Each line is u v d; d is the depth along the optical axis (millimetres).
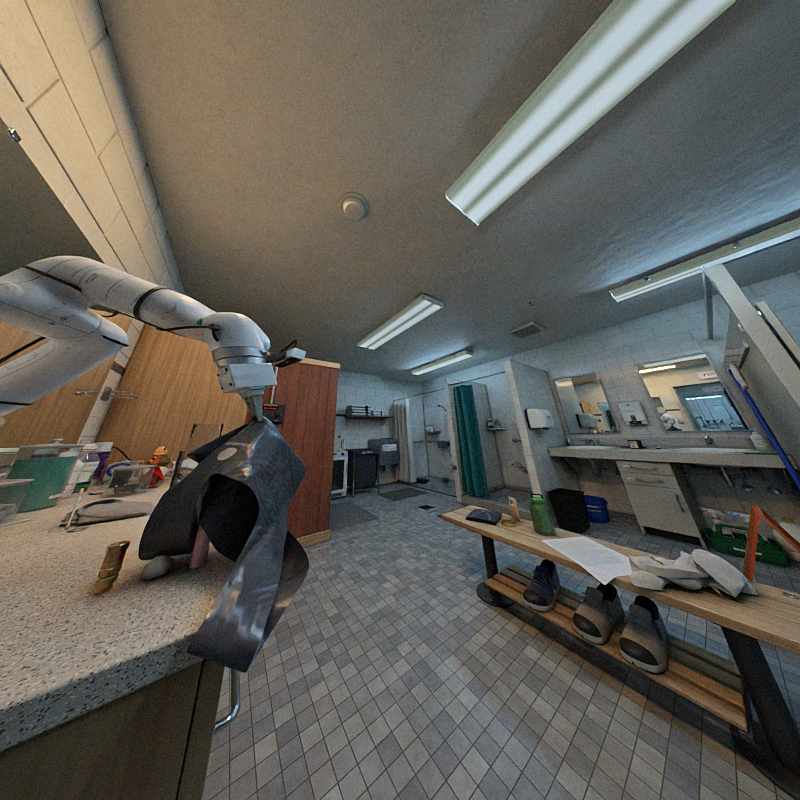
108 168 761
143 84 747
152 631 197
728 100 819
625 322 2485
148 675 177
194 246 1378
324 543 1761
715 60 729
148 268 1158
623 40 648
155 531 284
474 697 710
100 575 251
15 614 221
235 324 359
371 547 1679
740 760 562
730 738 602
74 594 248
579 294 1966
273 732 638
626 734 615
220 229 1271
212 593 244
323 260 1513
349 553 1601
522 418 2274
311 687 751
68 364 379
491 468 3175
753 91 798
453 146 930
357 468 3237
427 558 1511
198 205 1137
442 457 4228
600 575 759
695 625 948
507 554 1535
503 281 1771
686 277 1661
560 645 875
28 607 230
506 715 663
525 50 700
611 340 2554
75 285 314
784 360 909
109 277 326
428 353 3310
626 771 549
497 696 711
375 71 733
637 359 2350
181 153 930
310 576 1349
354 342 2853
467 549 1615
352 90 772
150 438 1123
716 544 1502
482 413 3462
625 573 755
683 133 907
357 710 685
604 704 684
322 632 961
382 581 1285
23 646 186
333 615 1050
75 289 323
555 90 740
